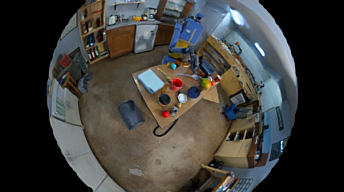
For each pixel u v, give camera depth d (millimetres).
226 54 1887
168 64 875
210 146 1383
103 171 389
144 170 800
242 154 670
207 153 1283
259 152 411
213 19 1659
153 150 1042
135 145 981
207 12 1609
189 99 816
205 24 2018
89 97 939
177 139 1263
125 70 1494
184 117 1509
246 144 765
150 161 926
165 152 1086
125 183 490
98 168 346
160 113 647
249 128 1085
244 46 2727
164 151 1090
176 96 776
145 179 697
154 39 1706
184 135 1339
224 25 1737
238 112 1474
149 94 687
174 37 1085
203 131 1504
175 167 983
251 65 2866
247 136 1034
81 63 823
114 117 1045
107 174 412
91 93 988
